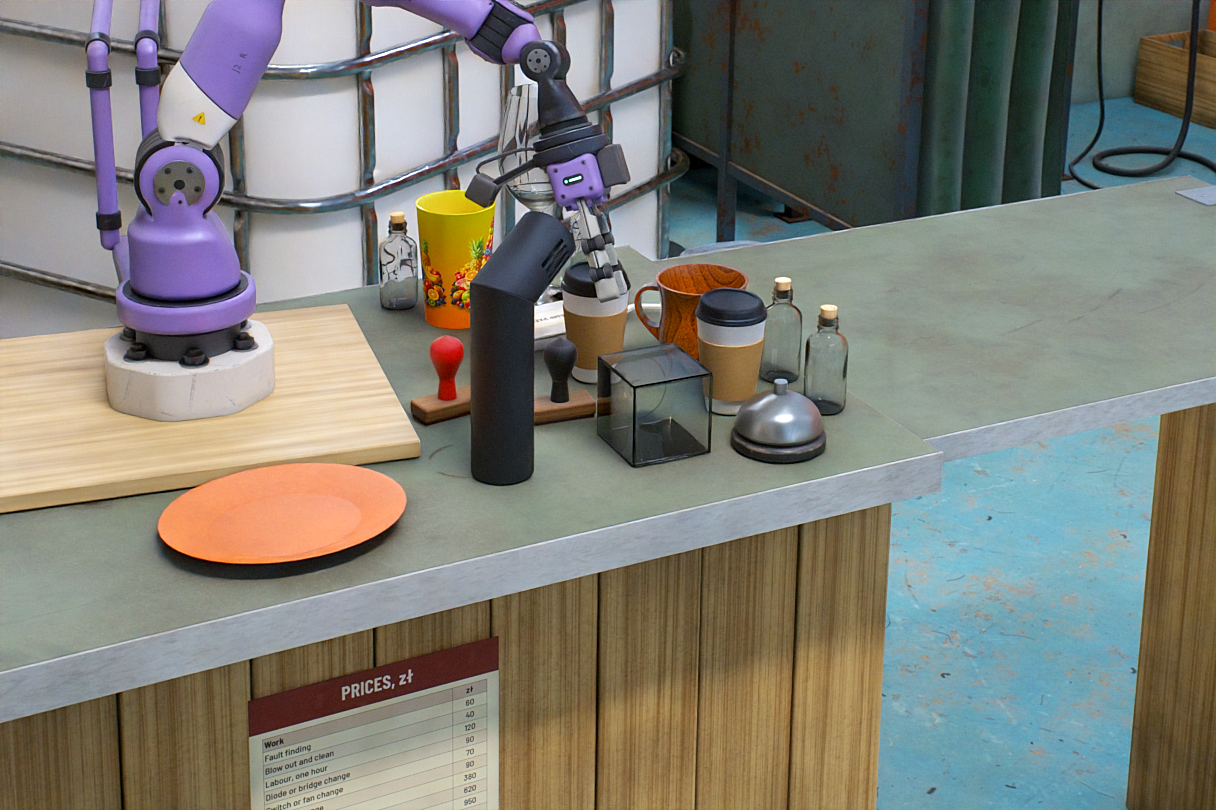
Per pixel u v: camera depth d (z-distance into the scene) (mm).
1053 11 4341
